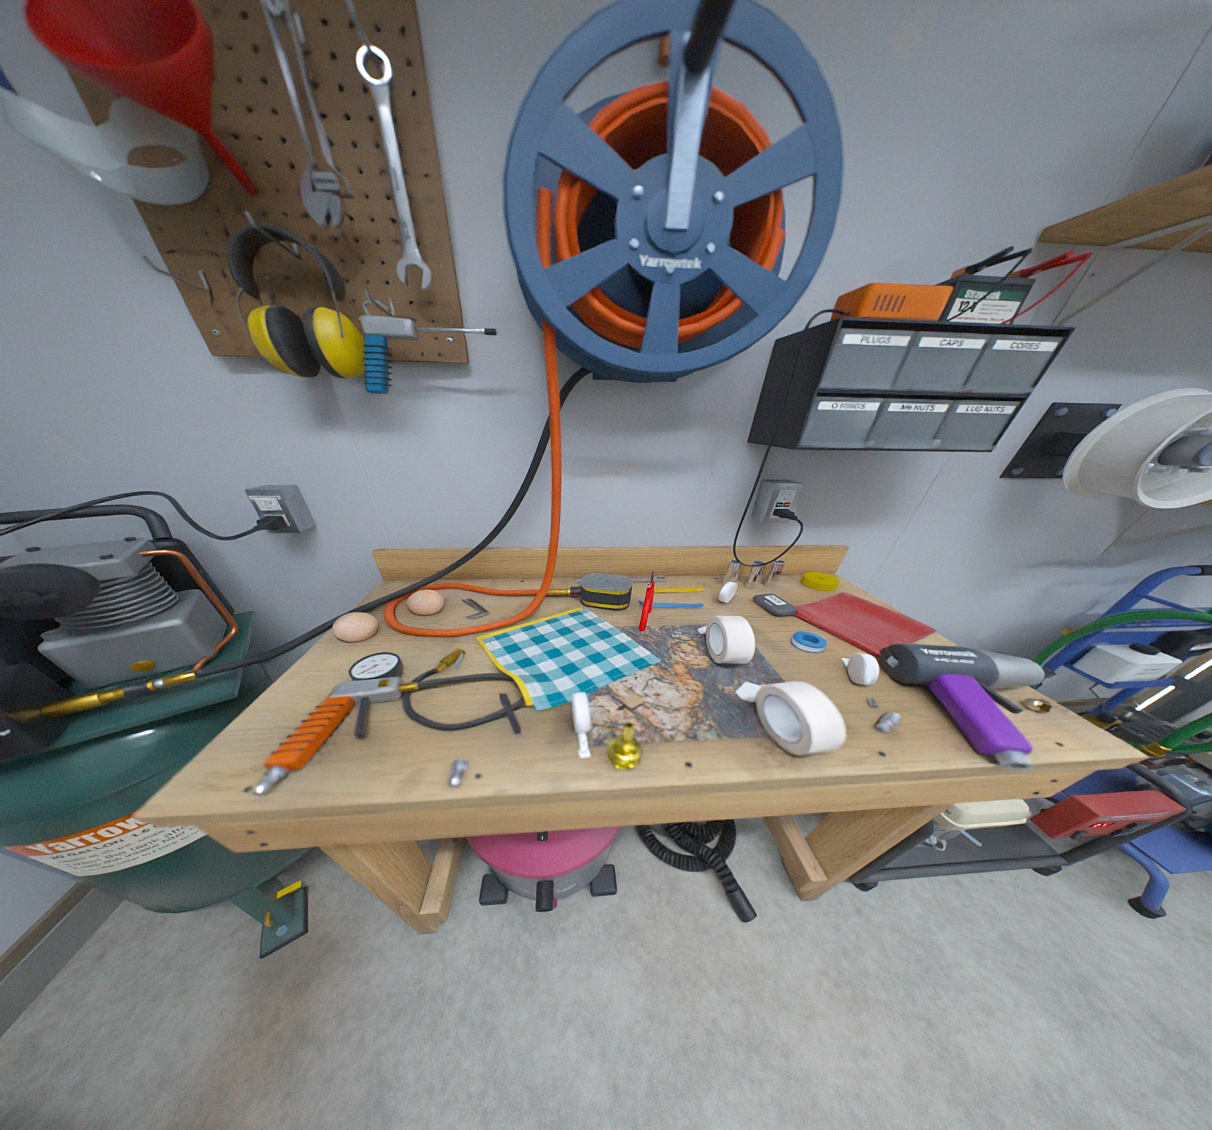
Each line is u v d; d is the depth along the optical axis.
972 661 0.456
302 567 0.771
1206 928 0.821
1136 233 0.500
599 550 0.756
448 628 0.599
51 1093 0.597
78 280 0.485
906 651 0.478
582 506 0.733
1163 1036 0.675
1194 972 0.755
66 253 0.470
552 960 0.754
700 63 0.309
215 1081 0.611
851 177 0.479
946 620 1.019
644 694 0.463
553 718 0.426
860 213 0.500
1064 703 1.317
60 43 0.309
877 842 0.637
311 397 0.584
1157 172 0.496
